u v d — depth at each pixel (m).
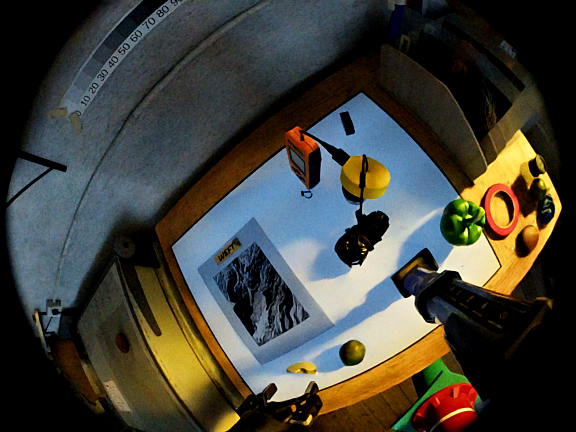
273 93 0.495
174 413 0.316
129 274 0.451
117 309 0.425
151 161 0.443
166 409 0.326
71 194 0.325
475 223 0.258
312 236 0.420
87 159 0.305
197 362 0.444
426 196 0.356
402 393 0.915
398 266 0.355
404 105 0.383
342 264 0.392
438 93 0.261
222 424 0.328
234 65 0.365
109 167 0.365
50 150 0.217
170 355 0.393
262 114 0.542
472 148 0.265
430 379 0.397
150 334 0.390
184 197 0.551
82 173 0.317
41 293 0.406
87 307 0.517
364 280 0.372
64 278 0.482
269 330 0.414
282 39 0.360
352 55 0.493
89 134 0.272
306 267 0.413
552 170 0.629
